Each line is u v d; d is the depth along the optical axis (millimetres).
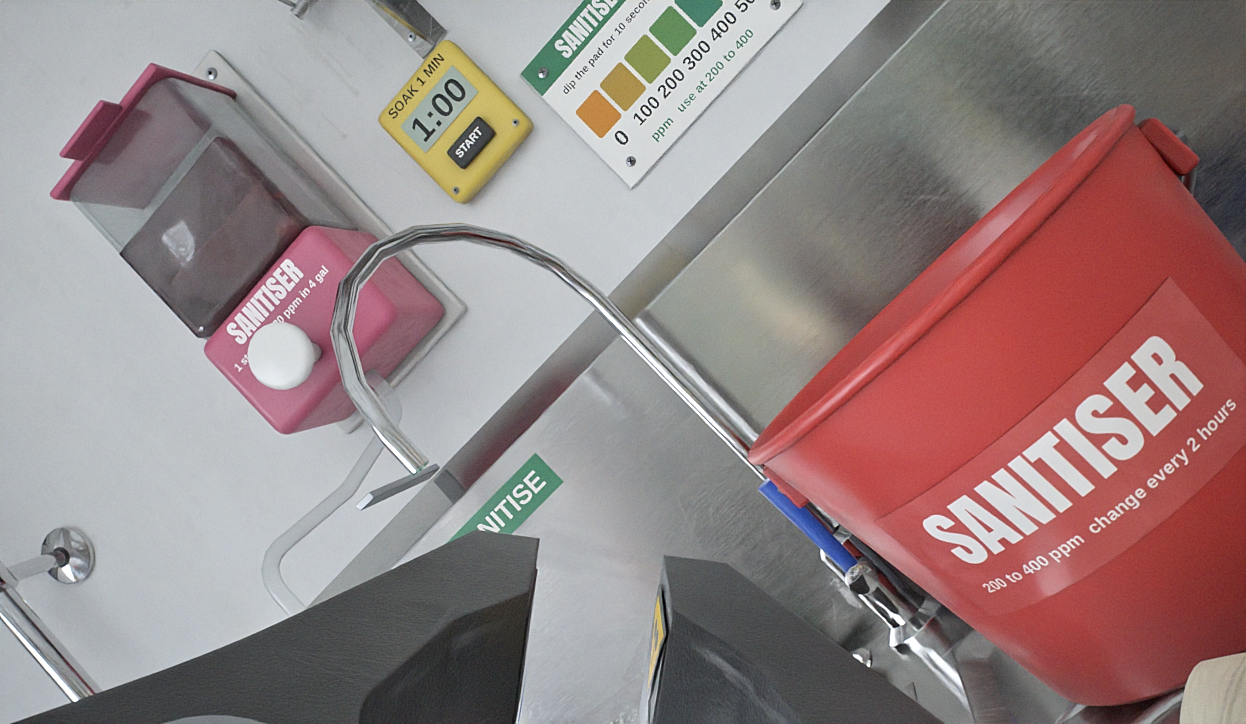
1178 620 309
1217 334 304
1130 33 546
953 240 574
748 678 105
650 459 623
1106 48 549
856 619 604
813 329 595
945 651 498
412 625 102
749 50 624
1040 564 318
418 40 670
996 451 307
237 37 703
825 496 359
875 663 565
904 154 576
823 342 594
